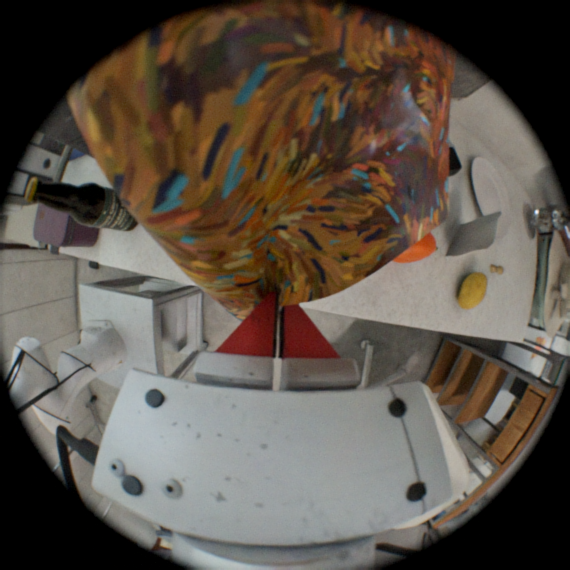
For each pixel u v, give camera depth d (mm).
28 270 487
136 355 506
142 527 568
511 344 957
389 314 329
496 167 290
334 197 88
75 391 262
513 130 147
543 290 302
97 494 577
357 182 84
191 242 51
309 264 100
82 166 282
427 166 85
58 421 166
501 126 175
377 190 88
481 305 339
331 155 68
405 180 87
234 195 51
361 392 52
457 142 283
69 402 227
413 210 99
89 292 472
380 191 89
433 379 1113
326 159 69
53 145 184
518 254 328
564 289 192
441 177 93
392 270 319
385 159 77
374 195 90
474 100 170
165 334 809
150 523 687
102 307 481
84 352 340
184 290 703
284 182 67
